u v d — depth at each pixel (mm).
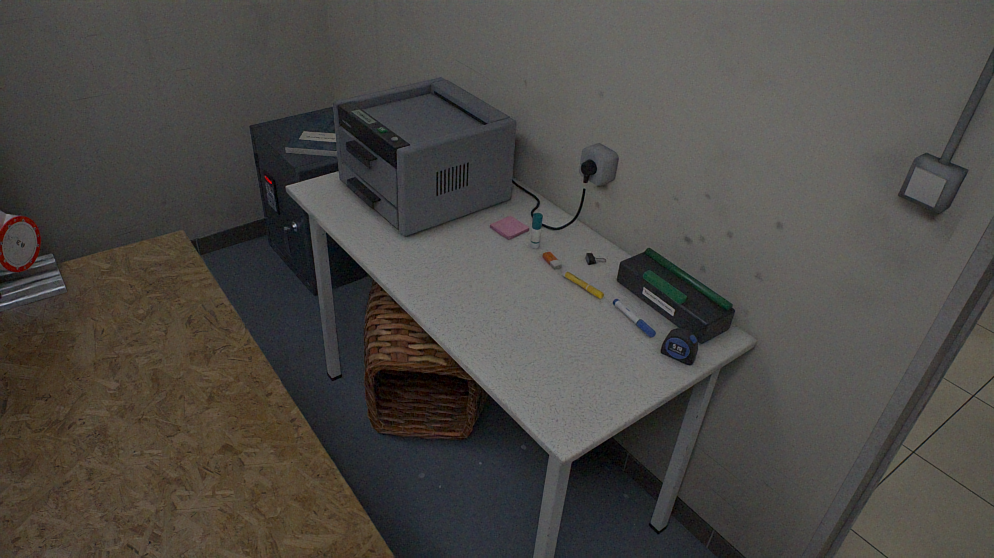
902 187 1220
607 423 1393
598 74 1754
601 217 1924
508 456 2254
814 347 1521
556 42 1834
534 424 1380
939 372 1401
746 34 1400
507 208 2012
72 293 1653
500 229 1905
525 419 1388
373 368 2062
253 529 1196
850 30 1240
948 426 2470
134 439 1330
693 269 1722
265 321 2695
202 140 2757
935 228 1239
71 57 2339
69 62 2343
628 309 1653
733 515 1906
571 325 1622
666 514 2013
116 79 2457
